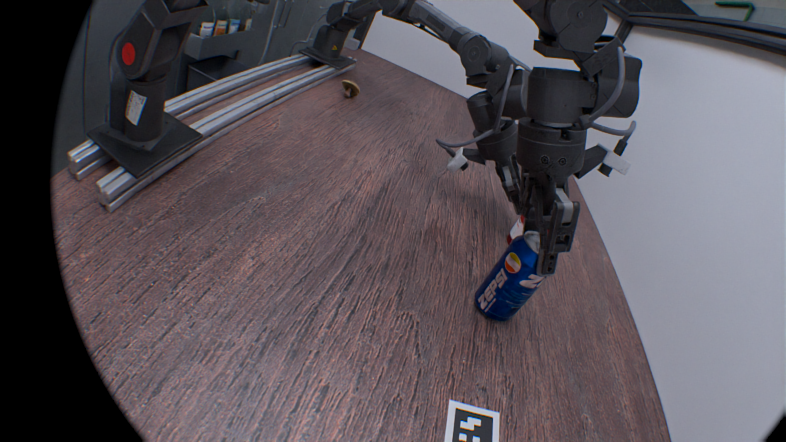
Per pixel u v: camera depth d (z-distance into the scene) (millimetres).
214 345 243
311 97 756
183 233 315
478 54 544
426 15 638
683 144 672
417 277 457
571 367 428
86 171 263
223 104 560
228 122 489
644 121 871
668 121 758
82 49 576
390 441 252
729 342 360
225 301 286
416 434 269
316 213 464
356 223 489
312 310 337
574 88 330
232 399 212
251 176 454
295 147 567
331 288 374
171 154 349
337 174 563
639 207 751
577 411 362
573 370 424
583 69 340
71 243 199
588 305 575
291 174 504
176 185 359
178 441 151
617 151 378
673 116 744
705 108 629
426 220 575
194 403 187
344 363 303
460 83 1364
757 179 430
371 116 818
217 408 197
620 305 621
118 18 691
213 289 288
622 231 777
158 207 317
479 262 546
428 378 332
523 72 505
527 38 1263
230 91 584
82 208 235
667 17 842
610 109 343
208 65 1372
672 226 613
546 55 317
